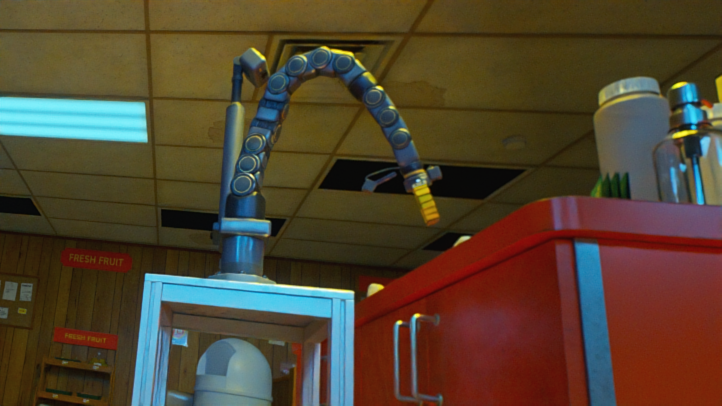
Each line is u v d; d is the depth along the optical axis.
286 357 5.663
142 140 3.852
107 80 3.220
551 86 2.672
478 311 0.789
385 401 1.097
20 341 6.242
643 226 0.607
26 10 2.742
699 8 2.120
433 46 2.537
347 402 1.013
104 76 3.185
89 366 5.699
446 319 0.880
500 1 2.236
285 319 1.344
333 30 2.540
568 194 3.660
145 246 6.256
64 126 3.834
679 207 0.605
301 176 4.024
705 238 0.593
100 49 2.948
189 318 1.476
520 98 2.794
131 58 2.981
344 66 1.276
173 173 4.318
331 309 1.068
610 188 0.680
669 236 0.600
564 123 2.937
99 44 2.908
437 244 4.861
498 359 0.730
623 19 2.226
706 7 2.111
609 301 0.610
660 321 0.596
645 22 2.224
